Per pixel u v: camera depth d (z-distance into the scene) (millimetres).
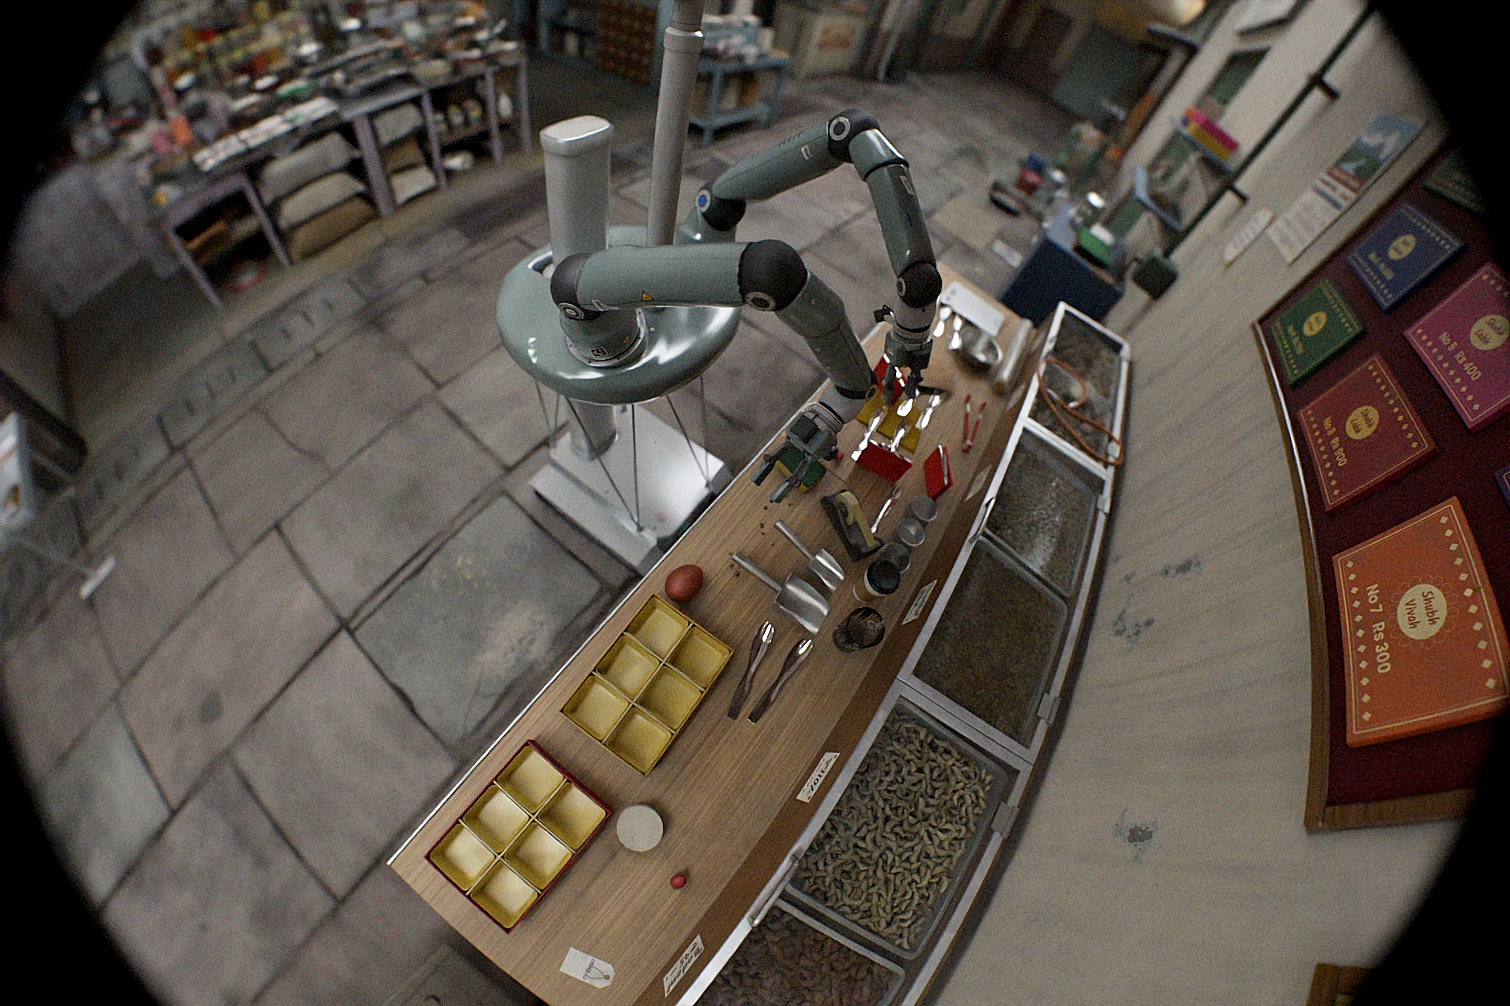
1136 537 866
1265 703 388
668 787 705
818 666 855
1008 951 461
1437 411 288
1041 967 401
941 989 489
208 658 1123
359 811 1088
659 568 879
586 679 730
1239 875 286
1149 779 482
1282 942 202
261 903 839
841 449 1100
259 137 1417
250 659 1178
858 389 777
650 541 1576
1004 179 4494
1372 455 366
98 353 1426
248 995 669
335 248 2097
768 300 581
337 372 1760
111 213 1416
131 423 1360
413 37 1998
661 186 722
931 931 544
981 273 3158
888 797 645
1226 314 929
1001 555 885
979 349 1406
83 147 1069
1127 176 3464
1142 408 1154
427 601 1452
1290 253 725
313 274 1980
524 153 2804
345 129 2071
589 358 863
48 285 1234
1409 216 370
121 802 777
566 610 1557
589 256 704
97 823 699
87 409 1295
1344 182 578
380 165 2087
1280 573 467
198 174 1309
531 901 551
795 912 535
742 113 3375
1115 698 647
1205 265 1168
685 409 2052
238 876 850
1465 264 264
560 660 1481
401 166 2166
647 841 637
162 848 780
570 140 705
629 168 2925
